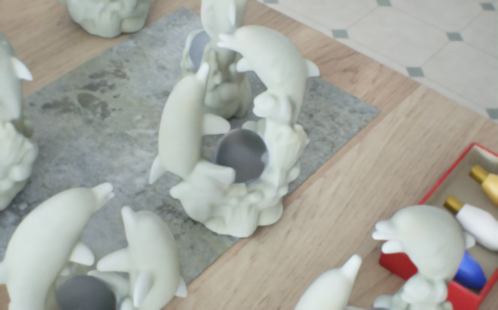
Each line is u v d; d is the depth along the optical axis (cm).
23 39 64.4
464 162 55.8
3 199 49.7
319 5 213.3
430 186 55.4
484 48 205.5
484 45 206.6
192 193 49.1
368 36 204.2
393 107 61.6
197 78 44.6
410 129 59.8
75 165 53.9
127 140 56.2
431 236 34.4
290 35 67.7
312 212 52.6
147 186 53.0
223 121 46.6
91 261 35.0
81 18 64.8
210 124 46.5
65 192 33.4
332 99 61.5
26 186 52.0
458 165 54.5
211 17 52.3
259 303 46.8
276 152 48.6
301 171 55.3
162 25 67.1
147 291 38.3
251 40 43.2
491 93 190.8
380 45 201.6
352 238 51.2
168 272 38.8
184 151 46.9
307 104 60.8
